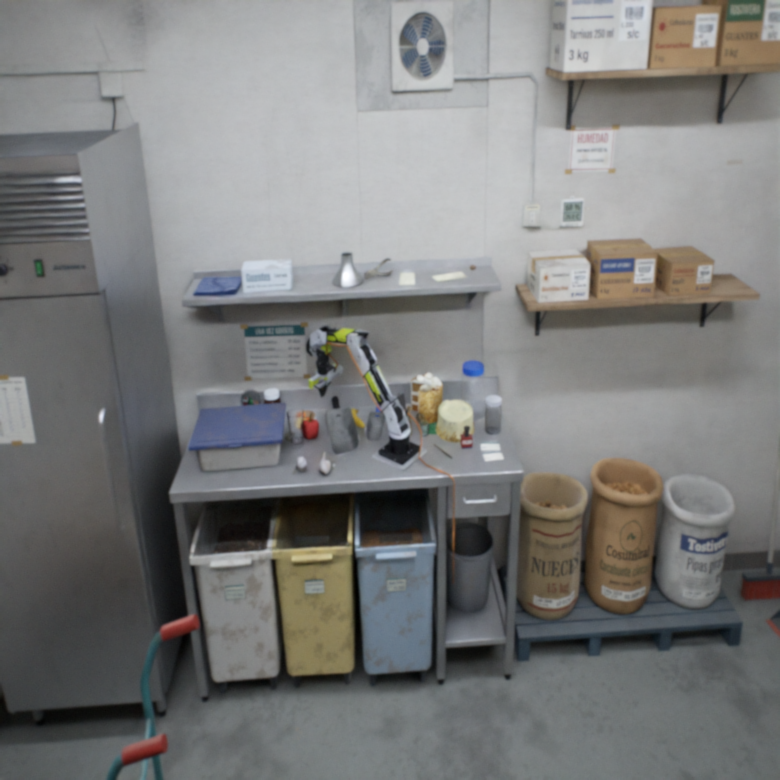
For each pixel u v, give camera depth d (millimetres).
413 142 3117
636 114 3133
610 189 3232
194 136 3058
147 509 2934
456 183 3185
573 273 3101
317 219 3201
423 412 3314
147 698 1944
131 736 3145
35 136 2697
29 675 2989
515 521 3064
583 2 2746
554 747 3039
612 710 3189
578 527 3365
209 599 3076
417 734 3113
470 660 3455
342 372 3444
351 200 3183
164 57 2951
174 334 3335
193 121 3038
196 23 2917
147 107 3010
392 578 3070
